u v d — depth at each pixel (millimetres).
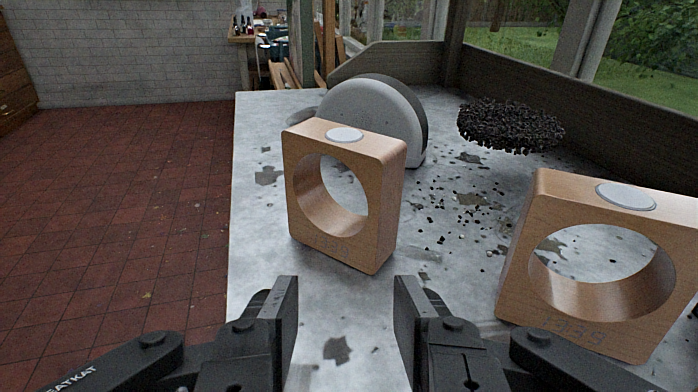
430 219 423
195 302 1431
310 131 322
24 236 1745
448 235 402
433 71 947
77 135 2795
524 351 79
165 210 1967
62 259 1617
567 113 613
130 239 1750
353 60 877
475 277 347
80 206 1976
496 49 6769
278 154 568
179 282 1520
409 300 106
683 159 452
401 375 260
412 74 936
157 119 3141
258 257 362
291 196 358
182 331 1315
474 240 396
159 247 1706
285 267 351
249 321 86
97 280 1516
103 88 3324
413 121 501
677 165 459
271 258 361
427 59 926
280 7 3373
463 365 63
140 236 1771
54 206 1968
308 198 368
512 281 282
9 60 2853
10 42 2890
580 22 663
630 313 259
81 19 3026
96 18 3049
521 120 536
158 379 73
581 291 295
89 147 2618
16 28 2944
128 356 74
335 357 270
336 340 282
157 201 2041
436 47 916
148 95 3453
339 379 256
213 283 1521
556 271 357
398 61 908
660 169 480
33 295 1437
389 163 289
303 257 364
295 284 122
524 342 81
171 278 1538
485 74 818
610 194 240
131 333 1302
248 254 366
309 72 1165
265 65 2701
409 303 104
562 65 711
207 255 1668
